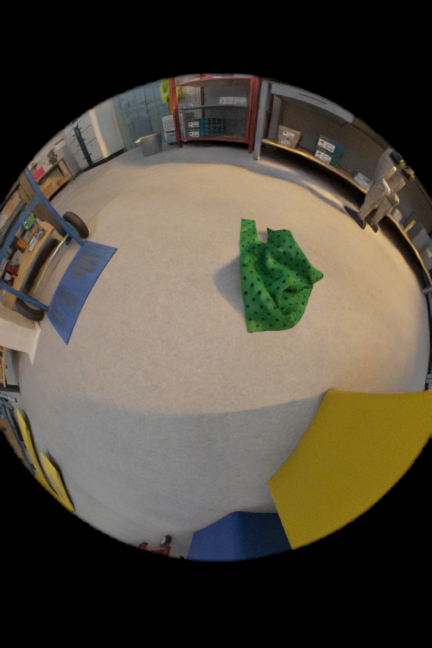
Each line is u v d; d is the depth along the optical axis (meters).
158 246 0.458
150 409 0.329
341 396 0.261
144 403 0.333
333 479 0.103
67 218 0.326
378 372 0.334
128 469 0.261
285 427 0.314
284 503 0.133
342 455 0.137
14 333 0.212
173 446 0.301
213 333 0.383
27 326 0.307
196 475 0.272
